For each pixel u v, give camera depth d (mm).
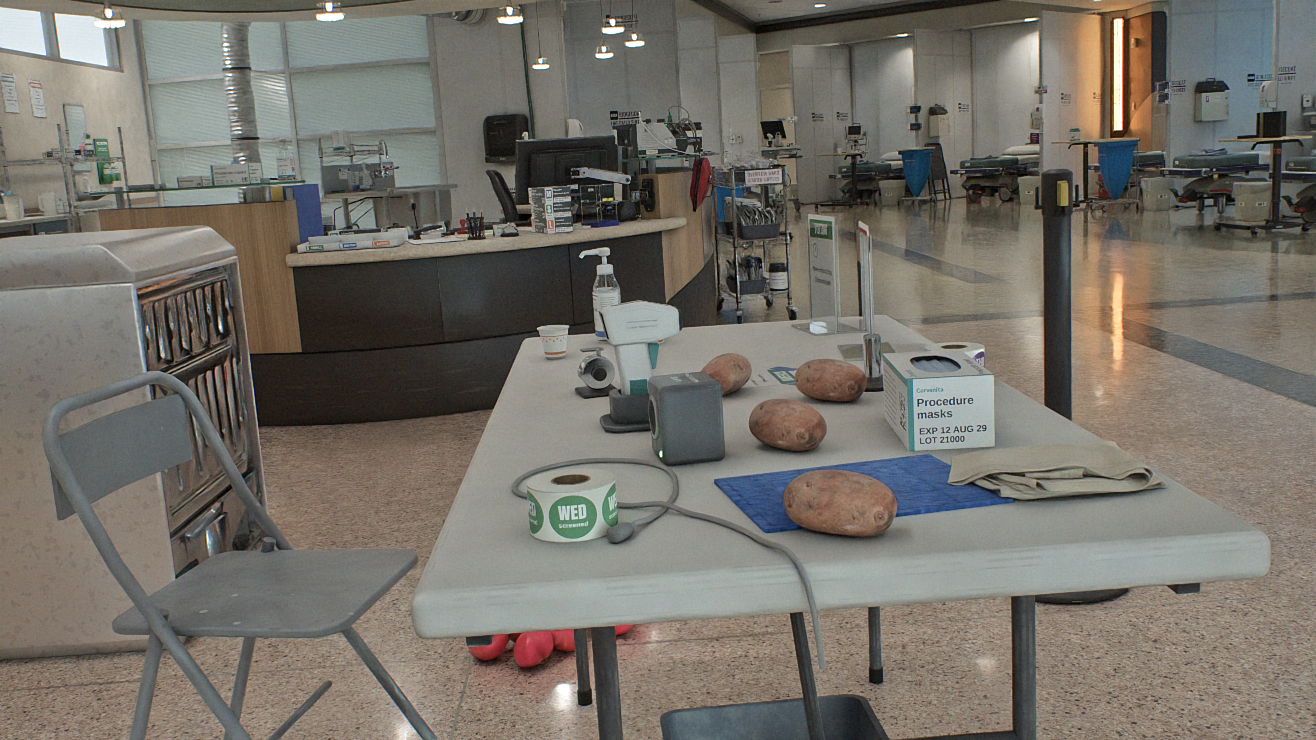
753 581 1076
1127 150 15586
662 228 6161
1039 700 2430
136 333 2808
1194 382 5258
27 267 2791
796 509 1147
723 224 8199
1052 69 18227
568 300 5760
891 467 1366
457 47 11393
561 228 5640
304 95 11864
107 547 1803
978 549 1093
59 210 9341
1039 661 2607
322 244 5310
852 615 2921
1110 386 5281
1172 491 1228
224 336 3391
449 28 11376
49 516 2878
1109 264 9821
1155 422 4605
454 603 1067
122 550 2895
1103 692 2448
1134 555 1087
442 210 10460
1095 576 1088
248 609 1885
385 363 5440
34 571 2900
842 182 22769
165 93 12170
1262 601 2855
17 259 2788
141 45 12122
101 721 2595
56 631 2926
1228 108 15129
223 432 3343
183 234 3267
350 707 2589
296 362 5437
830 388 1721
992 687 2499
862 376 1721
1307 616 2755
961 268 10184
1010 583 1086
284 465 4767
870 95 22508
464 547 1188
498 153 11249
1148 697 2415
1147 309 7366
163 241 3109
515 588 1073
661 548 1149
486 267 5507
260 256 5368
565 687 2622
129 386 2011
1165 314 7136
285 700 2643
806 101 21772
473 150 11541
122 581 1804
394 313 5405
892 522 1184
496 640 2755
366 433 5251
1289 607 2811
